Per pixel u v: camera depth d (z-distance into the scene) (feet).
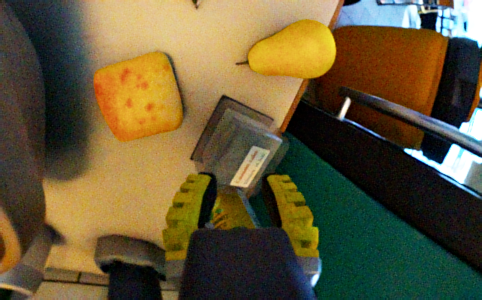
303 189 0.791
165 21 0.434
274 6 0.597
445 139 0.450
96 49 0.332
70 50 0.268
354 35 3.954
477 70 1.422
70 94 0.299
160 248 0.631
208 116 0.603
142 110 0.371
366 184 0.595
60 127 0.282
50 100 0.241
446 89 1.932
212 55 0.546
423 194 0.377
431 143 2.291
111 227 0.450
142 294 0.273
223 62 0.572
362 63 3.483
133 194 0.508
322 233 0.607
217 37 0.535
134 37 0.397
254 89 0.665
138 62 0.357
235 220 0.514
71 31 0.252
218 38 0.538
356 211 0.545
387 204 0.505
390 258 0.341
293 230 0.210
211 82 0.572
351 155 0.665
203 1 0.472
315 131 0.869
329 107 5.097
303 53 0.502
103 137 0.406
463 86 1.690
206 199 0.273
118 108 0.331
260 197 1.016
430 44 2.321
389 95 2.931
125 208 0.492
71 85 0.297
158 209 0.586
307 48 0.495
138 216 0.535
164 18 0.429
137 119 0.367
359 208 0.542
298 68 0.536
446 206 0.287
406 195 0.425
